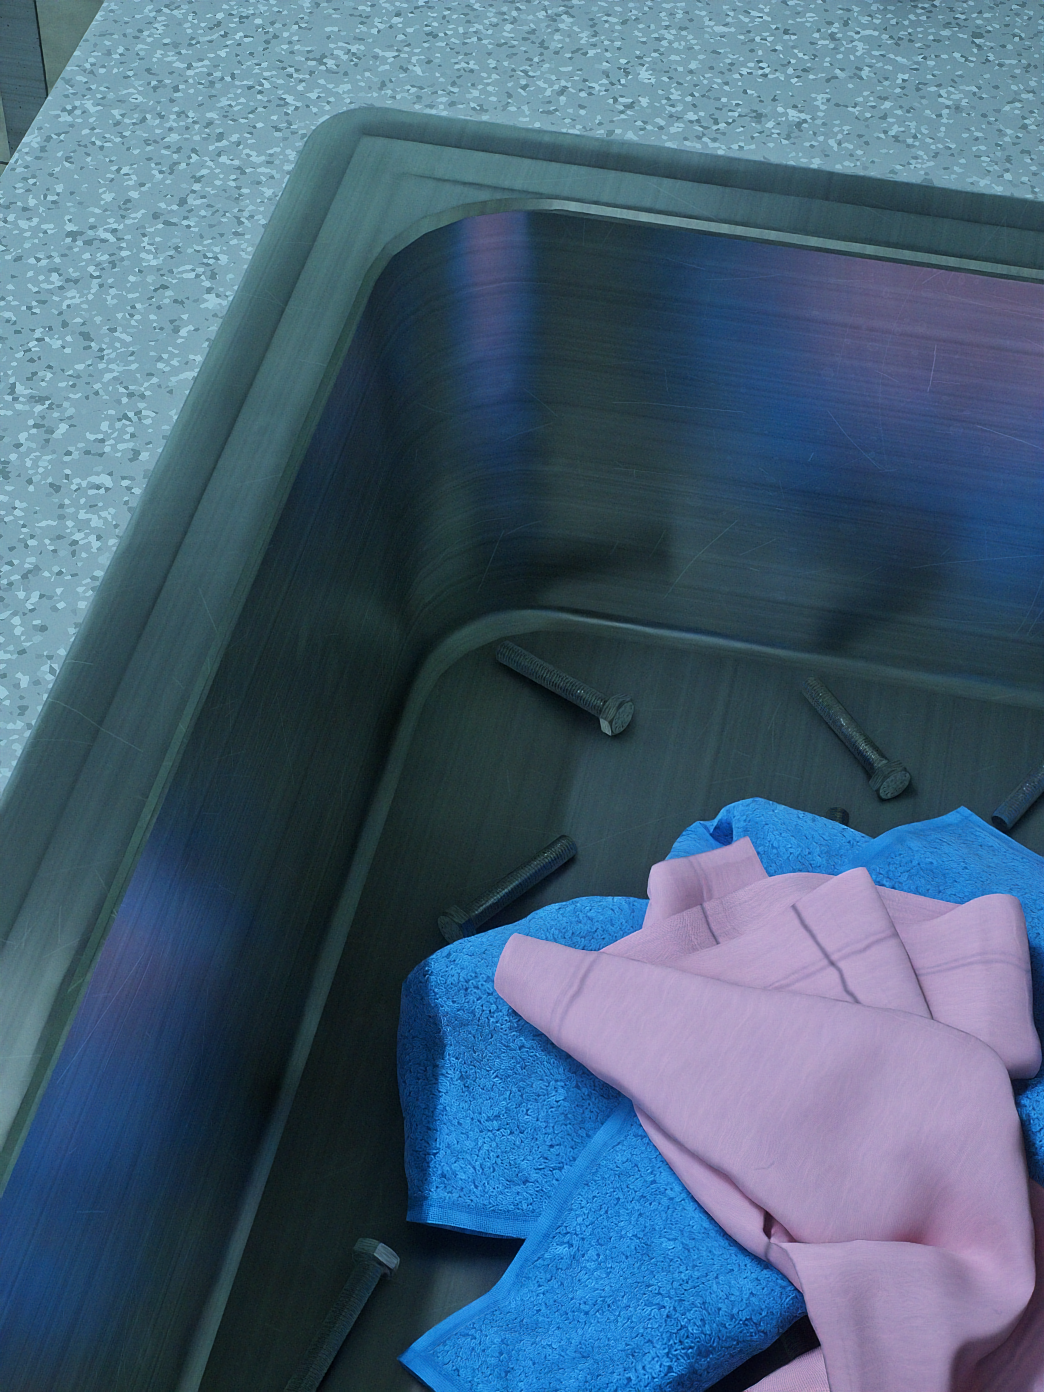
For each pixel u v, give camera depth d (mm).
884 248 807
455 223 819
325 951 830
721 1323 707
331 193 820
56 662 684
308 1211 768
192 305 786
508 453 886
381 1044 809
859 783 885
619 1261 729
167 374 764
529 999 749
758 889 796
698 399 858
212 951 712
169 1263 708
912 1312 694
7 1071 594
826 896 776
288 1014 801
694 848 835
